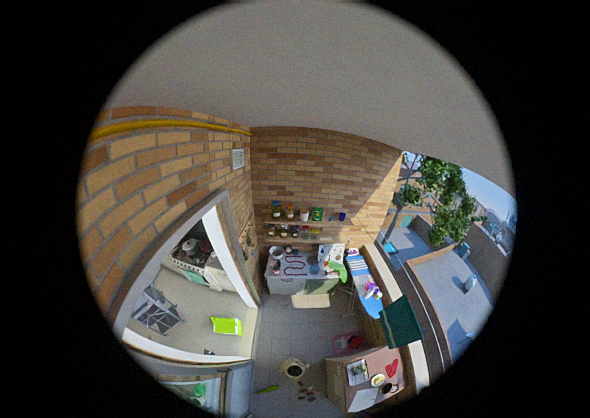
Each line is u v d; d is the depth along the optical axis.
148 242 0.242
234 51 0.094
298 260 1.898
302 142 1.304
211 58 0.089
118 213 0.108
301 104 0.517
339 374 0.450
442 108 0.105
